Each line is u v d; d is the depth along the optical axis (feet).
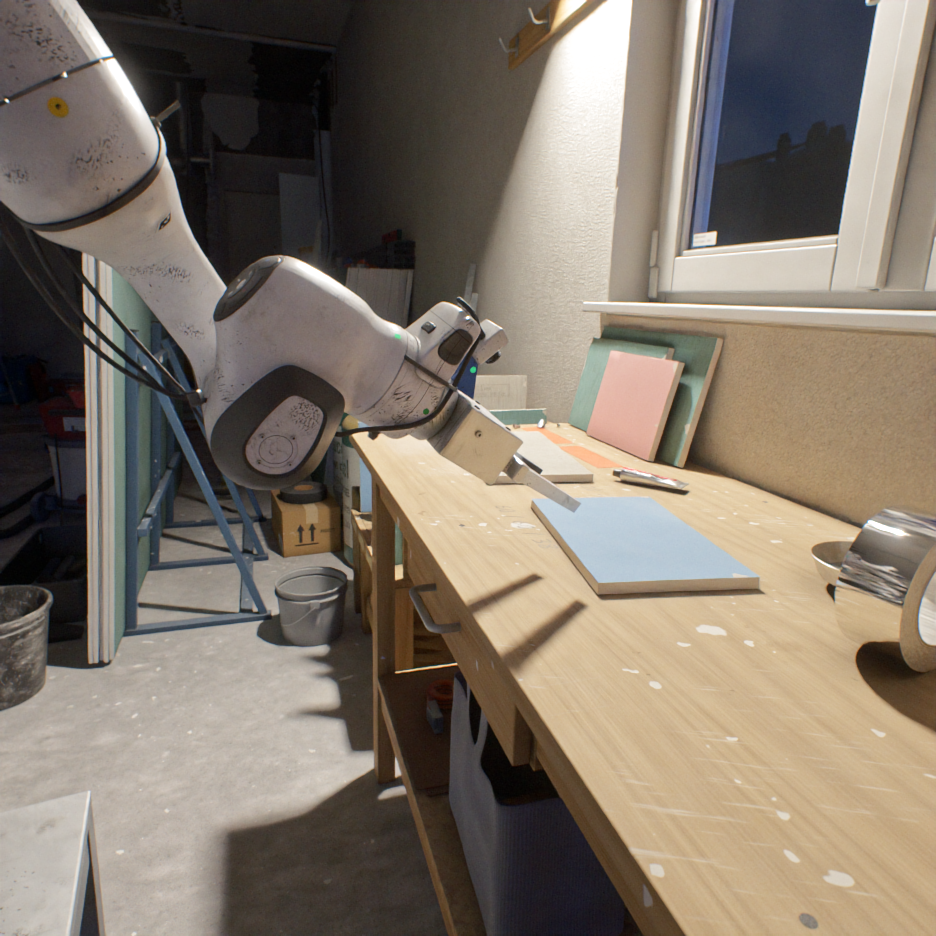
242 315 1.620
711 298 4.324
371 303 10.731
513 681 1.703
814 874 1.147
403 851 4.470
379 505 4.528
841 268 3.296
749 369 3.537
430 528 2.746
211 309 1.917
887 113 2.981
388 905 4.086
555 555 2.494
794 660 1.814
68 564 8.626
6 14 1.213
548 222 5.821
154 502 7.746
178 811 4.774
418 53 9.780
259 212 23.712
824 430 3.094
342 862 4.377
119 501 6.458
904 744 1.489
